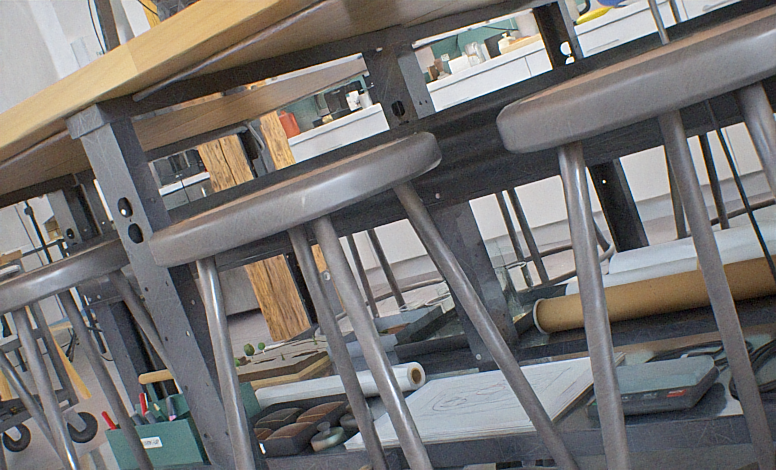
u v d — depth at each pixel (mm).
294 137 5298
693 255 2077
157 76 1377
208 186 5827
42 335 4035
